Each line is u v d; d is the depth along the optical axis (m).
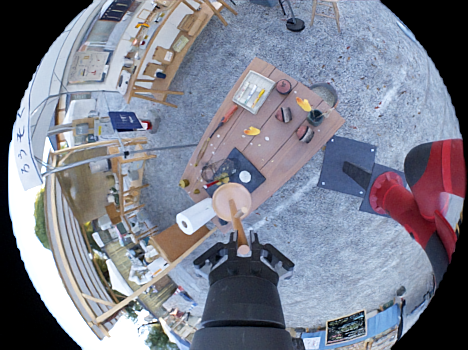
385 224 0.876
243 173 0.654
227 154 0.689
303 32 0.788
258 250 0.168
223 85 1.371
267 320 0.062
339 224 1.168
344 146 0.977
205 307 0.084
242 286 0.093
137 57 0.829
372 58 0.539
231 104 0.604
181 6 0.763
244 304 0.075
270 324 0.063
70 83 0.541
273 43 0.968
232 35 1.107
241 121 0.606
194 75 1.513
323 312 1.481
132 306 13.975
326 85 0.773
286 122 0.515
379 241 0.934
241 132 0.621
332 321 1.356
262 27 0.937
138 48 0.843
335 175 1.080
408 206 0.212
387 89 0.588
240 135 0.628
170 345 11.132
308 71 0.936
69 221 1.281
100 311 0.620
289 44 0.908
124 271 3.594
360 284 1.089
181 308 6.562
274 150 0.572
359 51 0.587
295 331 1.883
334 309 1.358
